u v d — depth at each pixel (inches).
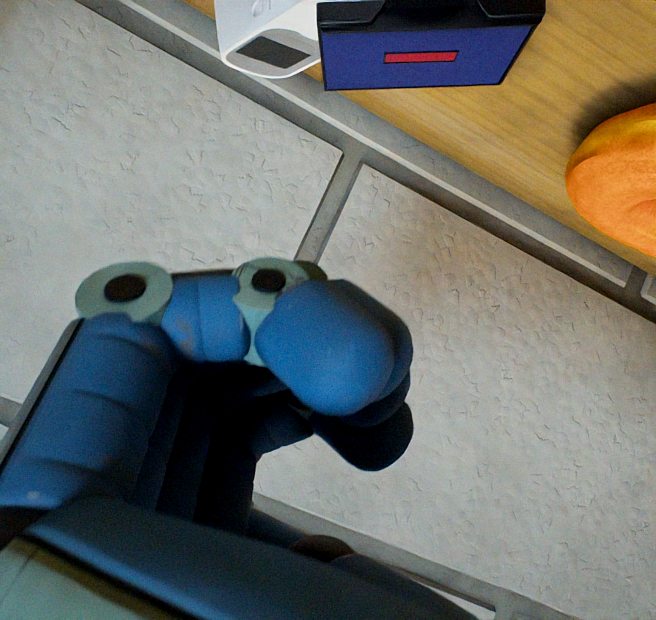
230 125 12.82
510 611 14.85
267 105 13.18
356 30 7.67
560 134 10.88
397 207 13.84
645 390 15.70
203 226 12.69
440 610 3.05
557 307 14.99
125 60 12.25
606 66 8.66
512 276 14.65
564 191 12.98
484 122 11.64
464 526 14.35
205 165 12.69
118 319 2.45
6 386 11.73
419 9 7.65
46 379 2.25
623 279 15.51
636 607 15.64
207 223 12.71
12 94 11.71
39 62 11.83
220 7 9.20
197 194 12.65
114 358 2.31
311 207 13.30
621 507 15.53
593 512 15.31
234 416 4.09
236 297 2.64
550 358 14.95
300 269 2.81
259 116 12.98
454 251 14.23
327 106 13.40
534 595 14.86
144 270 2.73
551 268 14.93
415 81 9.65
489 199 14.48
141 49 12.33
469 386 14.36
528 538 14.81
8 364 11.74
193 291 2.64
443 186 14.28
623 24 7.82
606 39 8.17
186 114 12.58
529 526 14.82
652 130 8.21
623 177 8.78
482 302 14.44
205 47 12.75
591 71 8.90
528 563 14.82
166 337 2.59
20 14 11.75
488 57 8.83
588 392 15.24
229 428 4.04
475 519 14.42
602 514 15.38
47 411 2.11
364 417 3.37
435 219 14.10
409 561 14.13
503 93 10.41
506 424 14.63
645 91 8.83
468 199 14.43
